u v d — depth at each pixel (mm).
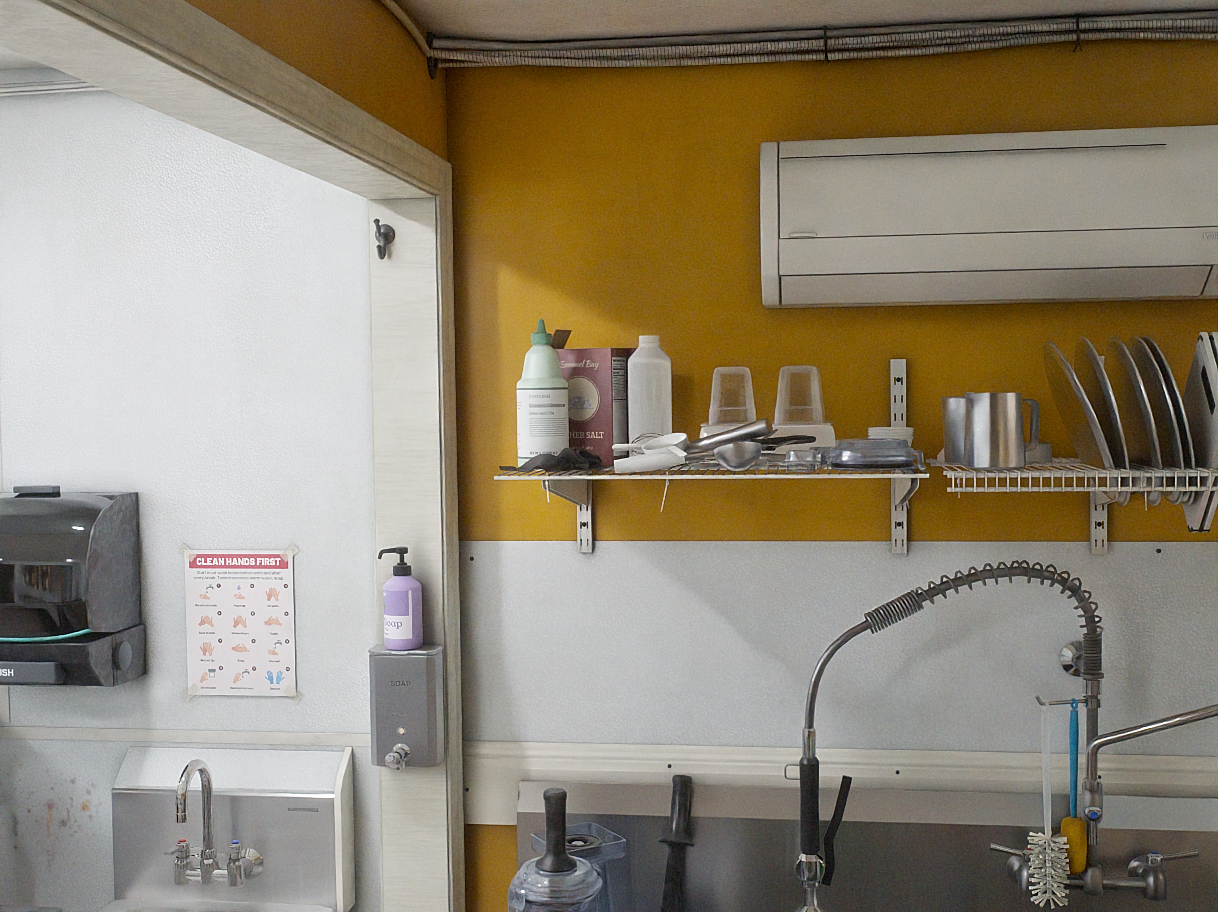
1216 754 2527
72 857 2844
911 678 2595
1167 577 2525
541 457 2285
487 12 2412
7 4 1260
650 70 2613
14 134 2790
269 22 1791
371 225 2596
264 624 2761
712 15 2453
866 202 2372
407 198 2586
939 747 2594
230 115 1783
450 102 2667
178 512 2779
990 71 2530
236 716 2782
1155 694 2537
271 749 2775
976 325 2553
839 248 2383
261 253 2732
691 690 2652
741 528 2629
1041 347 2540
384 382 2607
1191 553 2517
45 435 2810
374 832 2754
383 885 2657
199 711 2792
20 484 2822
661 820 2606
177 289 2759
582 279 2648
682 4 2379
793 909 2580
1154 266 2342
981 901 2533
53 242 2789
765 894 2586
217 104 1713
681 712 2657
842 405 2593
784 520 2617
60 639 2581
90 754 2828
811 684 2433
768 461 2287
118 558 2702
